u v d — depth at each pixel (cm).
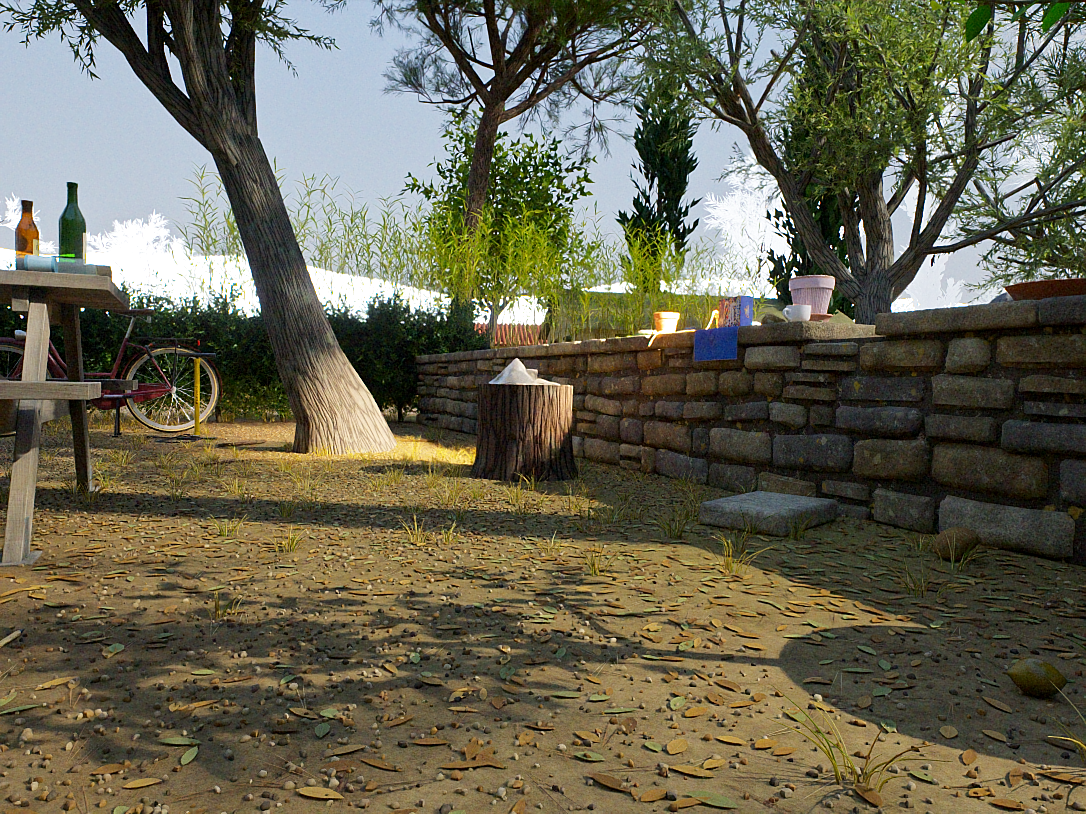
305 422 457.2
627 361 412.3
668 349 374.0
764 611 155.9
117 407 561.5
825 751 89.4
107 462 396.0
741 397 329.8
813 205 2431.8
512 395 355.8
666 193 2661.2
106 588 162.2
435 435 596.2
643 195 2778.4
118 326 687.3
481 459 367.2
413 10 1515.3
